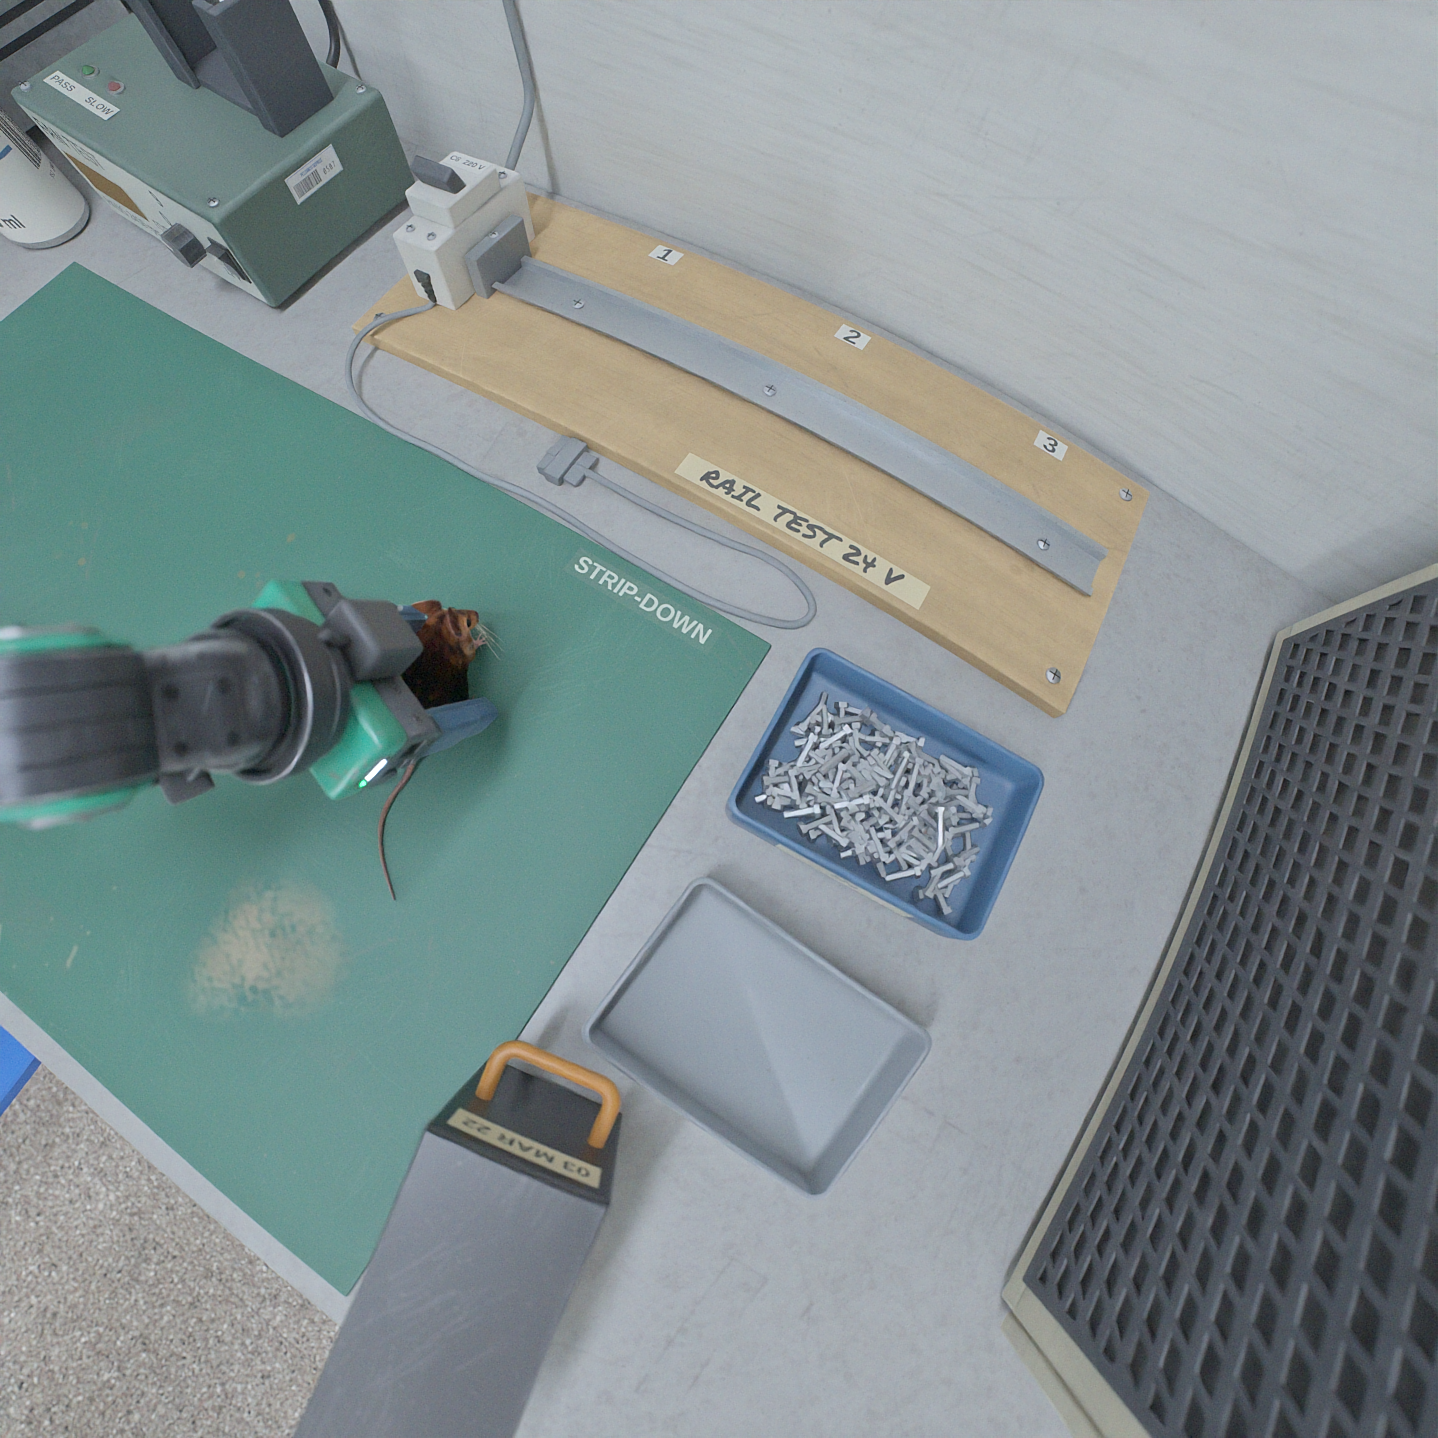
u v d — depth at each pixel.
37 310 0.406
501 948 0.303
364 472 0.367
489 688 0.334
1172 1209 0.211
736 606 0.349
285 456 0.371
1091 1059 0.292
